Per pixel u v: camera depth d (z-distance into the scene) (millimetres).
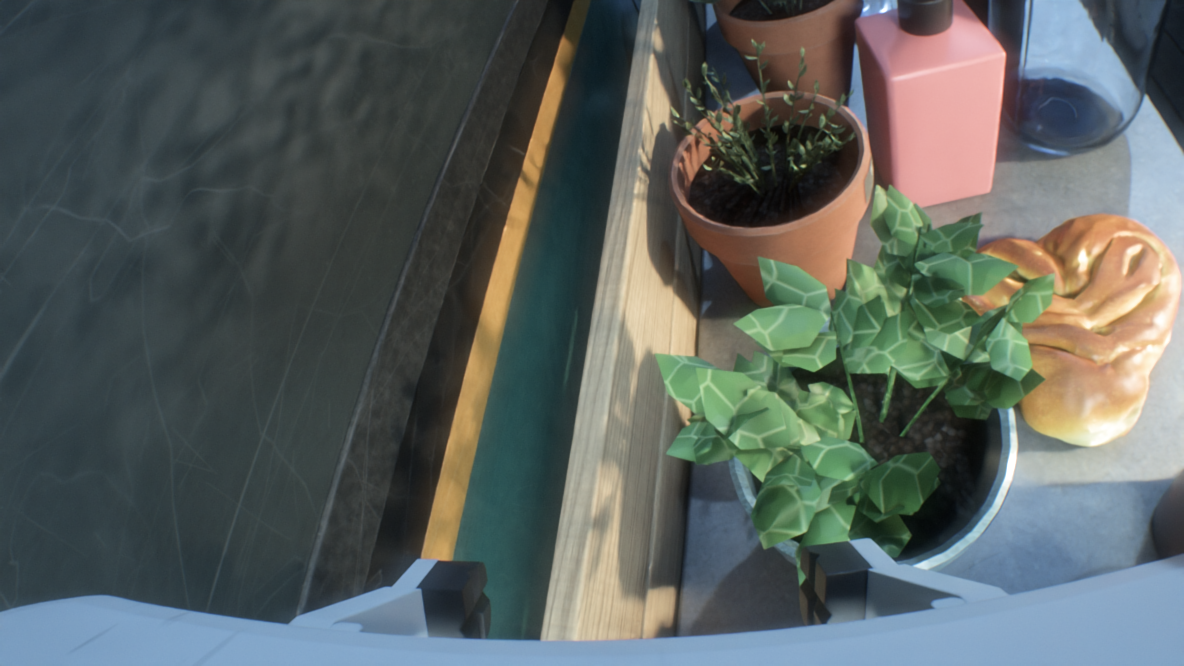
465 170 326
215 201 186
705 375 175
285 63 216
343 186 244
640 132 367
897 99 316
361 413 240
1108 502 249
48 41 129
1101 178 336
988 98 306
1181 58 1108
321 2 234
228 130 191
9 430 118
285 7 215
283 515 200
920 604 85
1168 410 252
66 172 137
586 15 535
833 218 296
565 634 223
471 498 308
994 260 176
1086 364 254
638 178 347
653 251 358
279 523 198
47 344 131
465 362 317
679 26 515
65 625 63
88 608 68
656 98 406
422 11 302
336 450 228
